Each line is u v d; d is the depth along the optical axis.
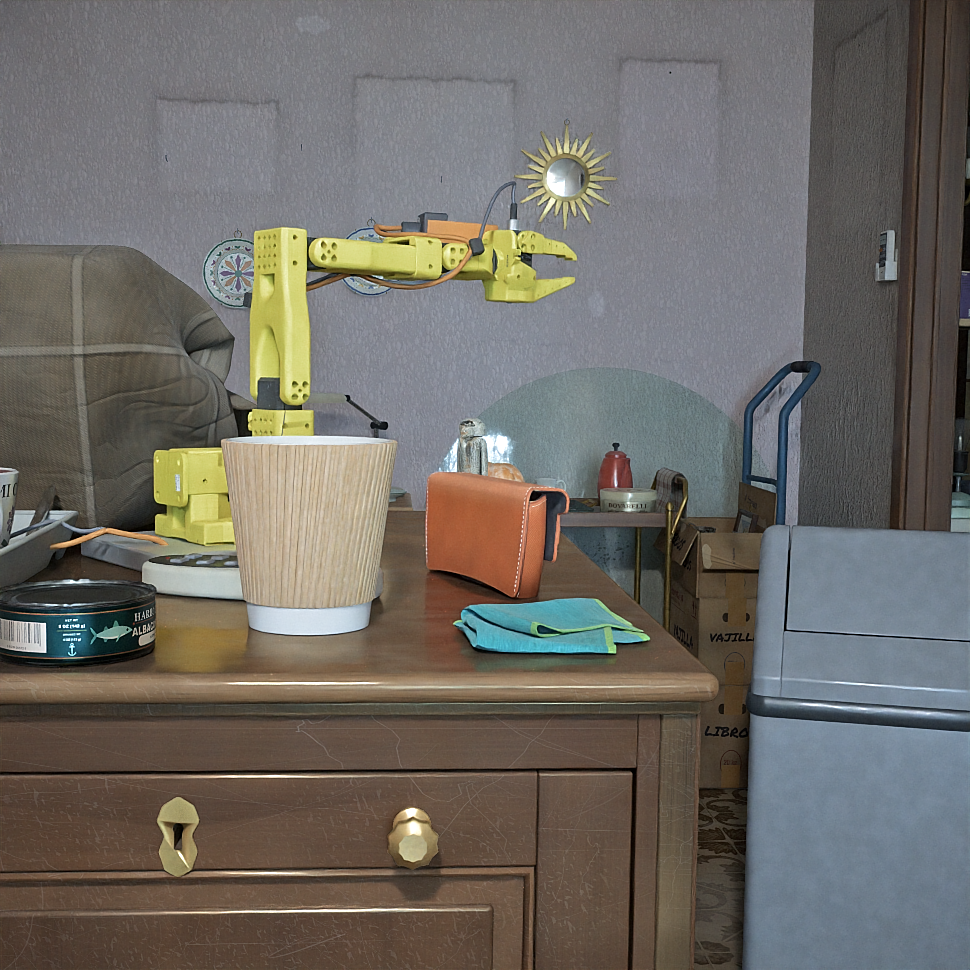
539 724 0.706
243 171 3.873
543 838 0.711
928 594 1.928
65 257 1.126
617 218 3.958
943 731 1.841
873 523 3.431
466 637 0.780
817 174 3.904
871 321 3.457
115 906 0.705
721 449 4.036
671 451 4.026
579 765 0.710
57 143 3.831
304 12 3.848
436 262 1.177
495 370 3.970
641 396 4.006
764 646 1.928
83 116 3.830
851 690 1.868
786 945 1.918
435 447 3.976
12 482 0.917
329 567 0.772
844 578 1.969
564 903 0.715
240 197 3.878
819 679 1.880
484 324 3.956
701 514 4.048
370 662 0.710
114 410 1.157
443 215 1.283
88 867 0.696
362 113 3.882
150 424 1.193
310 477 0.758
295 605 0.774
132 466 1.197
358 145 3.889
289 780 0.699
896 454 3.243
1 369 1.110
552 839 0.711
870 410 3.459
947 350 3.185
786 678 1.890
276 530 0.767
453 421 3.974
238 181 3.874
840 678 1.875
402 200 3.911
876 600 1.938
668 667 0.708
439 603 0.894
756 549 3.453
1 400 1.115
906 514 3.211
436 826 0.706
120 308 1.139
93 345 1.127
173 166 3.858
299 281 1.094
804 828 1.899
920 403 3.191
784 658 1.909
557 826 0.711
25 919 0.698
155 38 3.826
